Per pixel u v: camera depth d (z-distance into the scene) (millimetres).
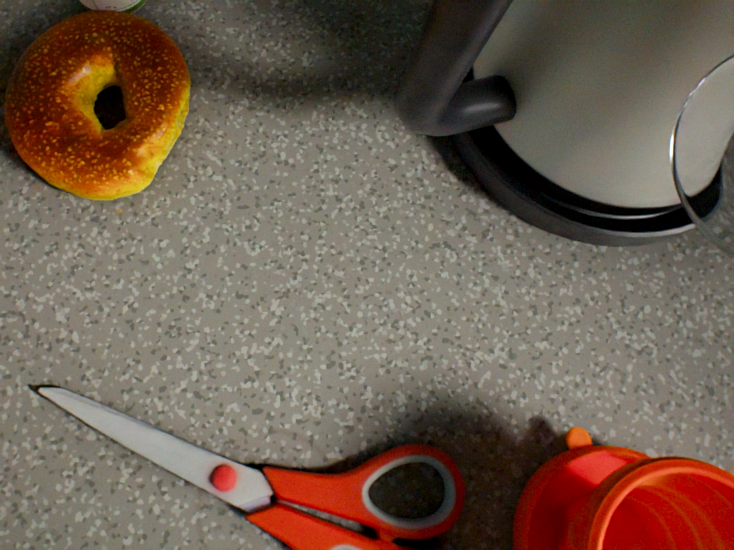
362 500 309
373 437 329
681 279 364
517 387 340
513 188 354
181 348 340
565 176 335
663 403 340
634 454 313
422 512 318
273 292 352
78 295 347
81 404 322
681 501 286
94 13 375
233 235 362
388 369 340
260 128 385
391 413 333
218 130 383
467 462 327
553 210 352
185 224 363
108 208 364
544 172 344
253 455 323
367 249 362
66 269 351
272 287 353
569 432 320
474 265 362
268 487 311
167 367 336
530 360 345
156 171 368
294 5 415
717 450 334
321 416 331
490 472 325
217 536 310
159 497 315
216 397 332
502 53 329
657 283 363
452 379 340
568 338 350
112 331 341
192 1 413
